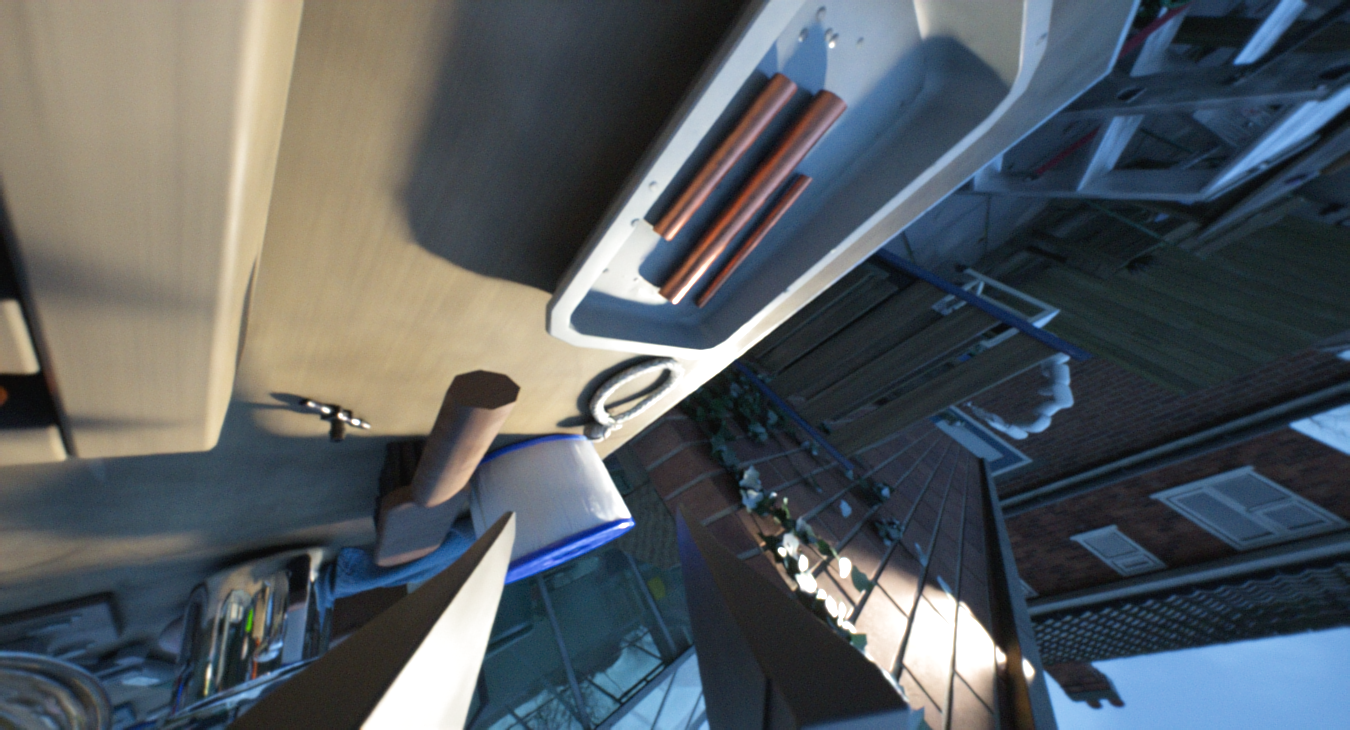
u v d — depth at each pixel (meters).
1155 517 5.801
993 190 1.168
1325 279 2.535
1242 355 2.668
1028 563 6.640
